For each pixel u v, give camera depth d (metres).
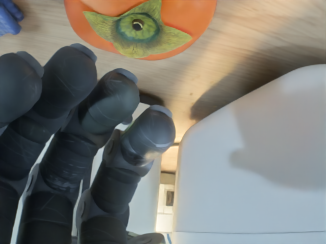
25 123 0.066
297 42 0.195
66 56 0.058
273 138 0.192
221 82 0.262
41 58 0.232
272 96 0.204
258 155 0.200
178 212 0.284
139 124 0.079
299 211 0.157
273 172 0.183
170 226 0.631
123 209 0.092
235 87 0.269
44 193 0.079
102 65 0.243
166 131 0.078
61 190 0.083
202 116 0.341
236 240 0.195
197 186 0.261
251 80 0.254
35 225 0.070
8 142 0.066
